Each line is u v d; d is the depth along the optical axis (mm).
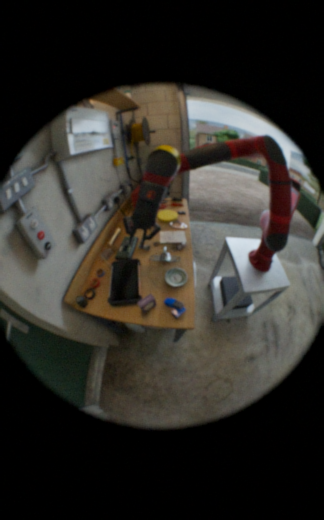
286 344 670
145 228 417
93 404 437
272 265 686
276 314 981
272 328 886
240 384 565
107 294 525
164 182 321
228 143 309
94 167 563
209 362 822
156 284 551
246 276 659
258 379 524
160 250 690
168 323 431
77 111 159
